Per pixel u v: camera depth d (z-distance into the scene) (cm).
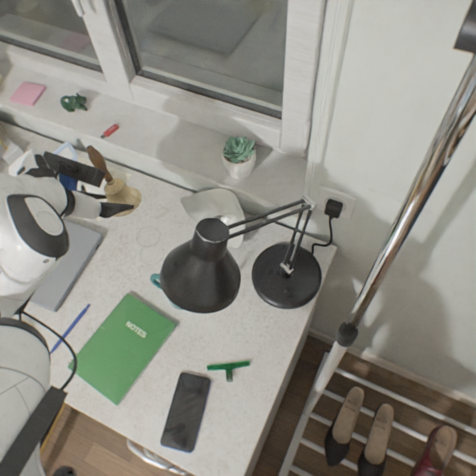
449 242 96.4
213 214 116.9
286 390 168.4
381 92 73.6
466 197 83.8
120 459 159.9
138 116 126.3
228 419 95.5
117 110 128.0
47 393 46.2
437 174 39.9
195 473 90.7
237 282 73.6
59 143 137.7
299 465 155.8
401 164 84.4
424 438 147.1
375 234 106.1
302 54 86.7
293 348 102.2
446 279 108.0
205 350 103.2
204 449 92.8
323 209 105.7
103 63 119.9
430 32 62.2
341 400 154.5
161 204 124.2
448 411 161.7
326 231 114.5
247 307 107.8
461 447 155.7
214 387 98.9
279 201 109.3
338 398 154.8
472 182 80.3
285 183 111.9
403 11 61.5
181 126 123.5
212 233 66.5
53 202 73.6
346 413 149.9
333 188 99.2
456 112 34.0
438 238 97.0
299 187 111.1
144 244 118.1
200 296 69.8
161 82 117.9
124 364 101.4
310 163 95.9
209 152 118.3
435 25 61.1
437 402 163.4
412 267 110.3
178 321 107.0
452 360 142.1
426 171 40.1
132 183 128.4
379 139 81.9
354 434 148.9
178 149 119.4
